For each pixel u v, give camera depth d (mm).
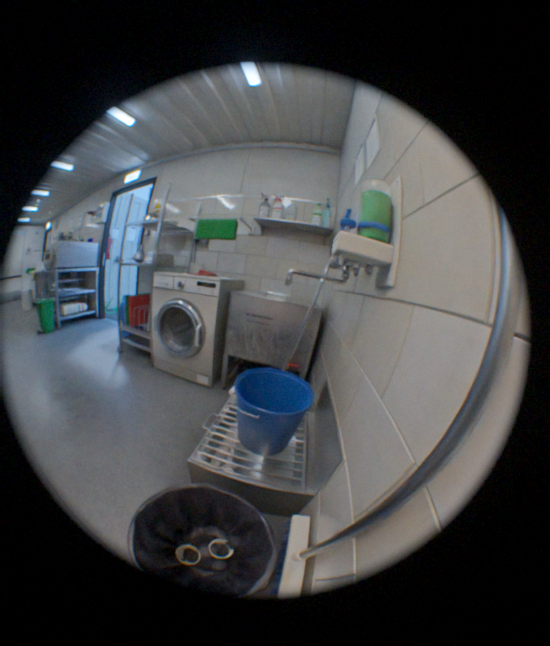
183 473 657
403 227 299
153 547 189
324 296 1496
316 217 1353
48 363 947
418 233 242
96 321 2216
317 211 1337
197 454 561
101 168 1296
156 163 1519
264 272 1677
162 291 1277
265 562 197
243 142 1331
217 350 1383
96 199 1860
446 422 130
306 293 1647
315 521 341
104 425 738
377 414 310
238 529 339
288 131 1089
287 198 1456
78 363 1157
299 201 1443
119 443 678
